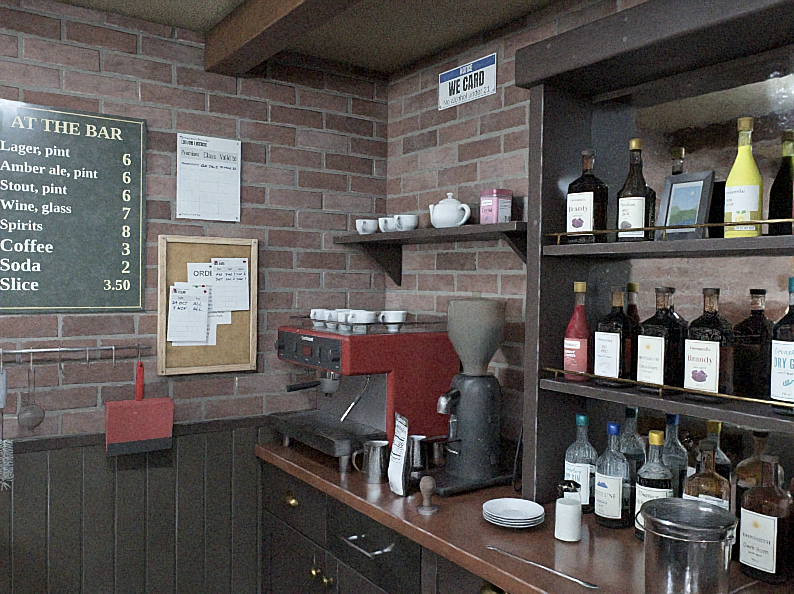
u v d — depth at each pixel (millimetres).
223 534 2426
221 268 2368
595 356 1725
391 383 2172
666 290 1596
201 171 2342
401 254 2694
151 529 2284
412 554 1733
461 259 2393
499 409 2023
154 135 2257
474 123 2337
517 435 2168
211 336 2364
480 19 2184
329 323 2363
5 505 2040
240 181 2430
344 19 2202
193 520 2363
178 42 2295
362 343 2104
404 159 2677
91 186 2147
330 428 2228
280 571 2389
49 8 2072
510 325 2194
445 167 2471
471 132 2350
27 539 2075
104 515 2199
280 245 2523
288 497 2277
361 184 2708
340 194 2660
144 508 2270
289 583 2331
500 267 2234
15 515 2055
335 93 2636
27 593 2078
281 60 2505
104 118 2163
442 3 2063
